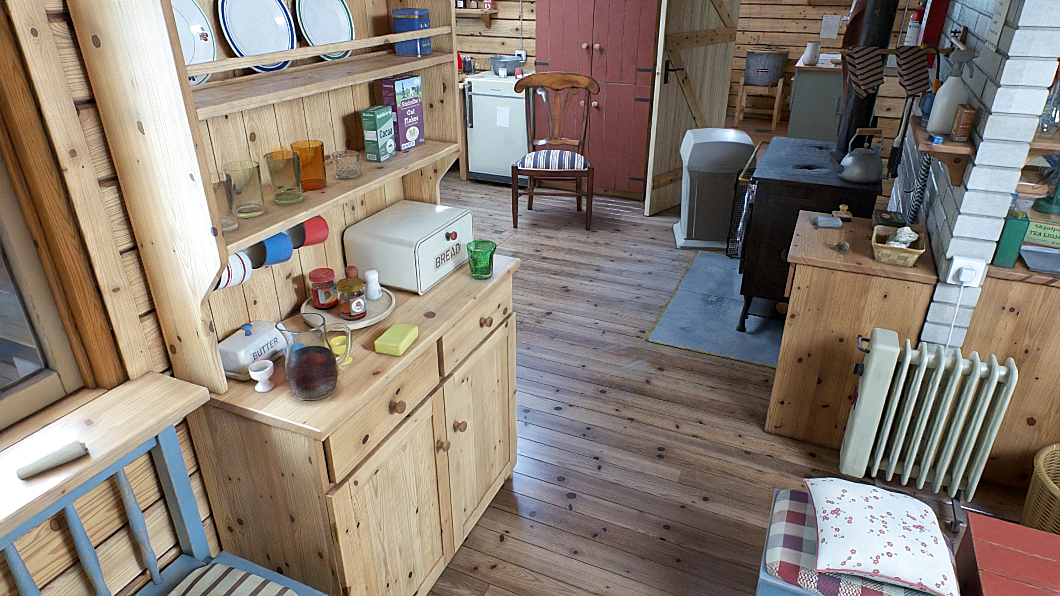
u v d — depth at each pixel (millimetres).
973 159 2003
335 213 1794
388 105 1746
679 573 2038
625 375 3008
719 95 5004
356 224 1851
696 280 3897
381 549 1617
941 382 2279
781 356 2492
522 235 4542
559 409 2779
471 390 1922
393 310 1727
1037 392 2212
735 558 2090
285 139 1582
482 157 5458
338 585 1508
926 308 2215
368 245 1794
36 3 1071
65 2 1121
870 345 2136
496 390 2093
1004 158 1947
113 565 1402
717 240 4314
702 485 2379
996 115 1916
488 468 2150
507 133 5278
